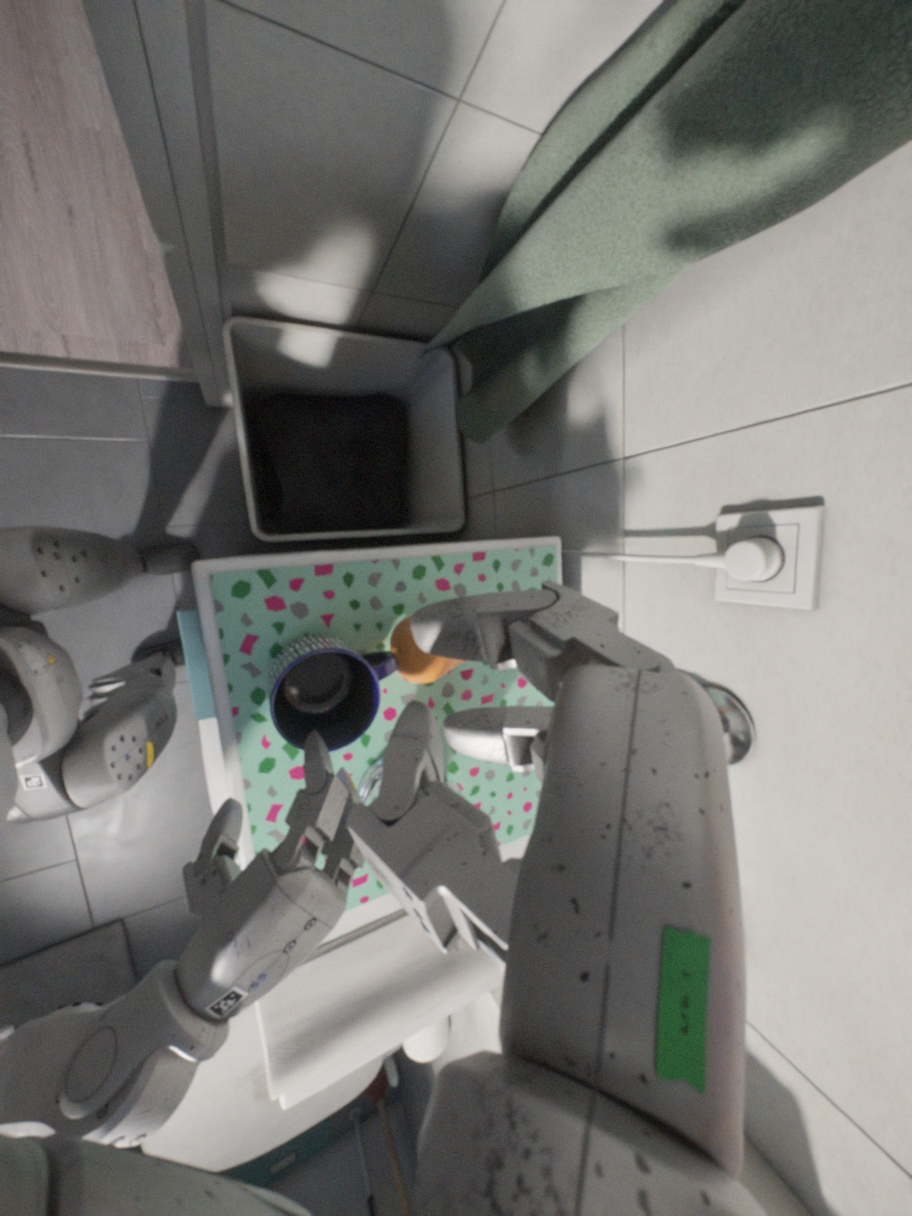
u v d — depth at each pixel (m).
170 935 1.167
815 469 0.331
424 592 0.459
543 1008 0.067
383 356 0.797
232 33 0.309
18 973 1.021
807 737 0.361
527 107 0.377
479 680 0.502
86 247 0.931
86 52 0.895
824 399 0.321
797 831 0.377
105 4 0.286
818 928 0.372
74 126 0.900
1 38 0.842
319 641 0.369
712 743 0.088
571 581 0.605
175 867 1.152
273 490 0.896
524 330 0.542
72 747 0.471
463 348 0.684
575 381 0.548
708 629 0.428
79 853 1.055
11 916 1.012
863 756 0.328
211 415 1.066
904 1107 0.333
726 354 0.379
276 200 0.459
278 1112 0.875
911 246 0.271
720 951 0.066
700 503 0.419
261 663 0.396
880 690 0.313
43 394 0.929
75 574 0.482
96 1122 0.203
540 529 0.654
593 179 0.302
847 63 0.194
